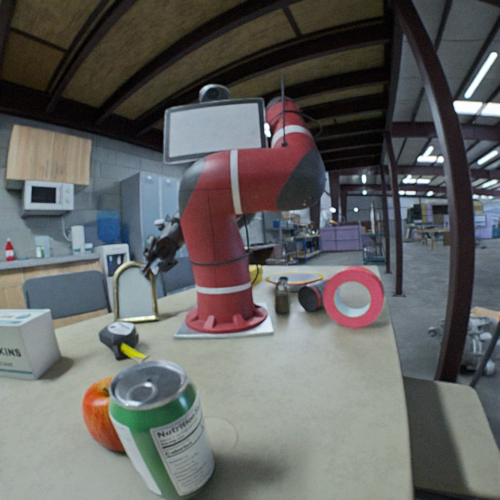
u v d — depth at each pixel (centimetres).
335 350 35.2
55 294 72.3
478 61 338.2
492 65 334.9
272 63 164.7
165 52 142.9
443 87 68.5
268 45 149.6
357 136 344.2
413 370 114.8
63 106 166.8
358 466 13.0
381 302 39.7
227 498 11.2
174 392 11.8
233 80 185.4
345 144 361.5
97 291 87.2
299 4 104.1
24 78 112.2
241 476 13.4
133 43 123.9
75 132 187.0
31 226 154.8
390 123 237.9
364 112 233.1
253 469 14.2
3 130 118.0
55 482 9.2
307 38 139.8
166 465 9.8
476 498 30.2
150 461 9.5
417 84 553.7
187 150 48.9
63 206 159.5
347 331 42.0
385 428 16.6
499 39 250.9
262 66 169.6
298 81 204.7
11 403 16.3
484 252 574.6
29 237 153.2
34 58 98.2
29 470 9.3
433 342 141.4
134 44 125.3
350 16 110.3
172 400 11.1
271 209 42.6
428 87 74.6
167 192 265.8
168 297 79.2
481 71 363.1
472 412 34.2
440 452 27.3
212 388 27.0
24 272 116.0
